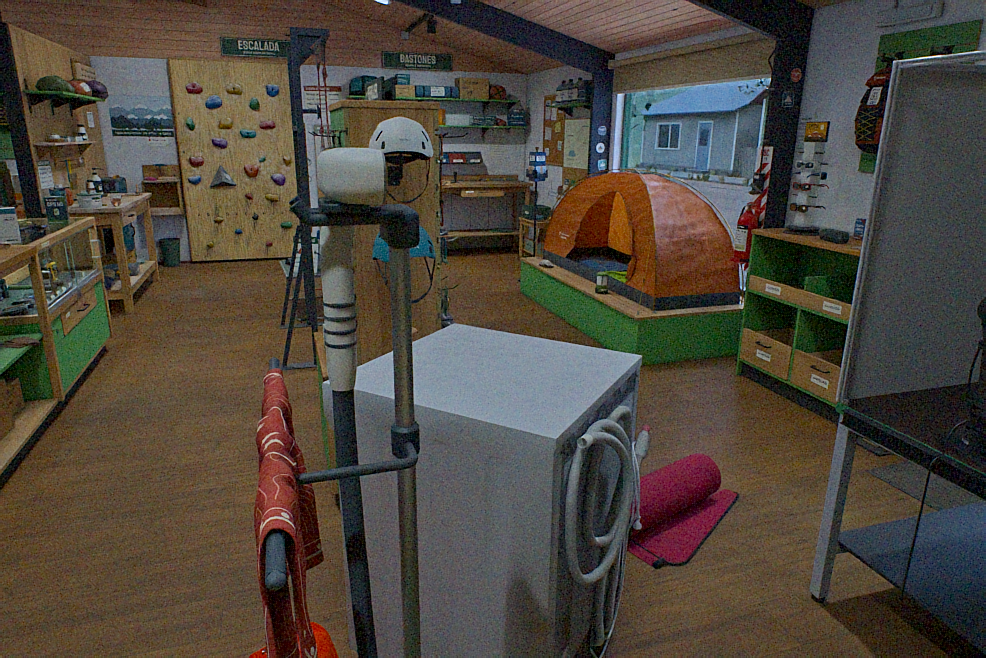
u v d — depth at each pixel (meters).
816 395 3.542
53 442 3.166
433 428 1.484
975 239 1.963
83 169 6.103
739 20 3.702
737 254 4.155
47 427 3.324
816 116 3.874
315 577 2.227
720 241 4.531
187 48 6.928
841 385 1.952
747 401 3.751
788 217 4.154
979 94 1.816
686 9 4.406
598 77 6.070
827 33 3.754
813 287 3.590
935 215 1.889
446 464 1.496
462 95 7.691
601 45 5.887
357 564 0.763
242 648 1.918
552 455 1.343
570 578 1.568
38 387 3.388
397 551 1.647
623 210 5.770
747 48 4.348
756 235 3.911
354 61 7.482
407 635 0.831
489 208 8.473
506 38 5.707
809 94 3.914
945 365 2.075
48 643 1.928
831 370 3.425
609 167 6.330
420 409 1.490
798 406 3.690
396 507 1.610
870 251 1.833
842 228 3.761
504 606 1.513
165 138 7.089
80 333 3.851
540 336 4.917
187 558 2.319
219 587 2.173
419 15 6.625
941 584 1.877
